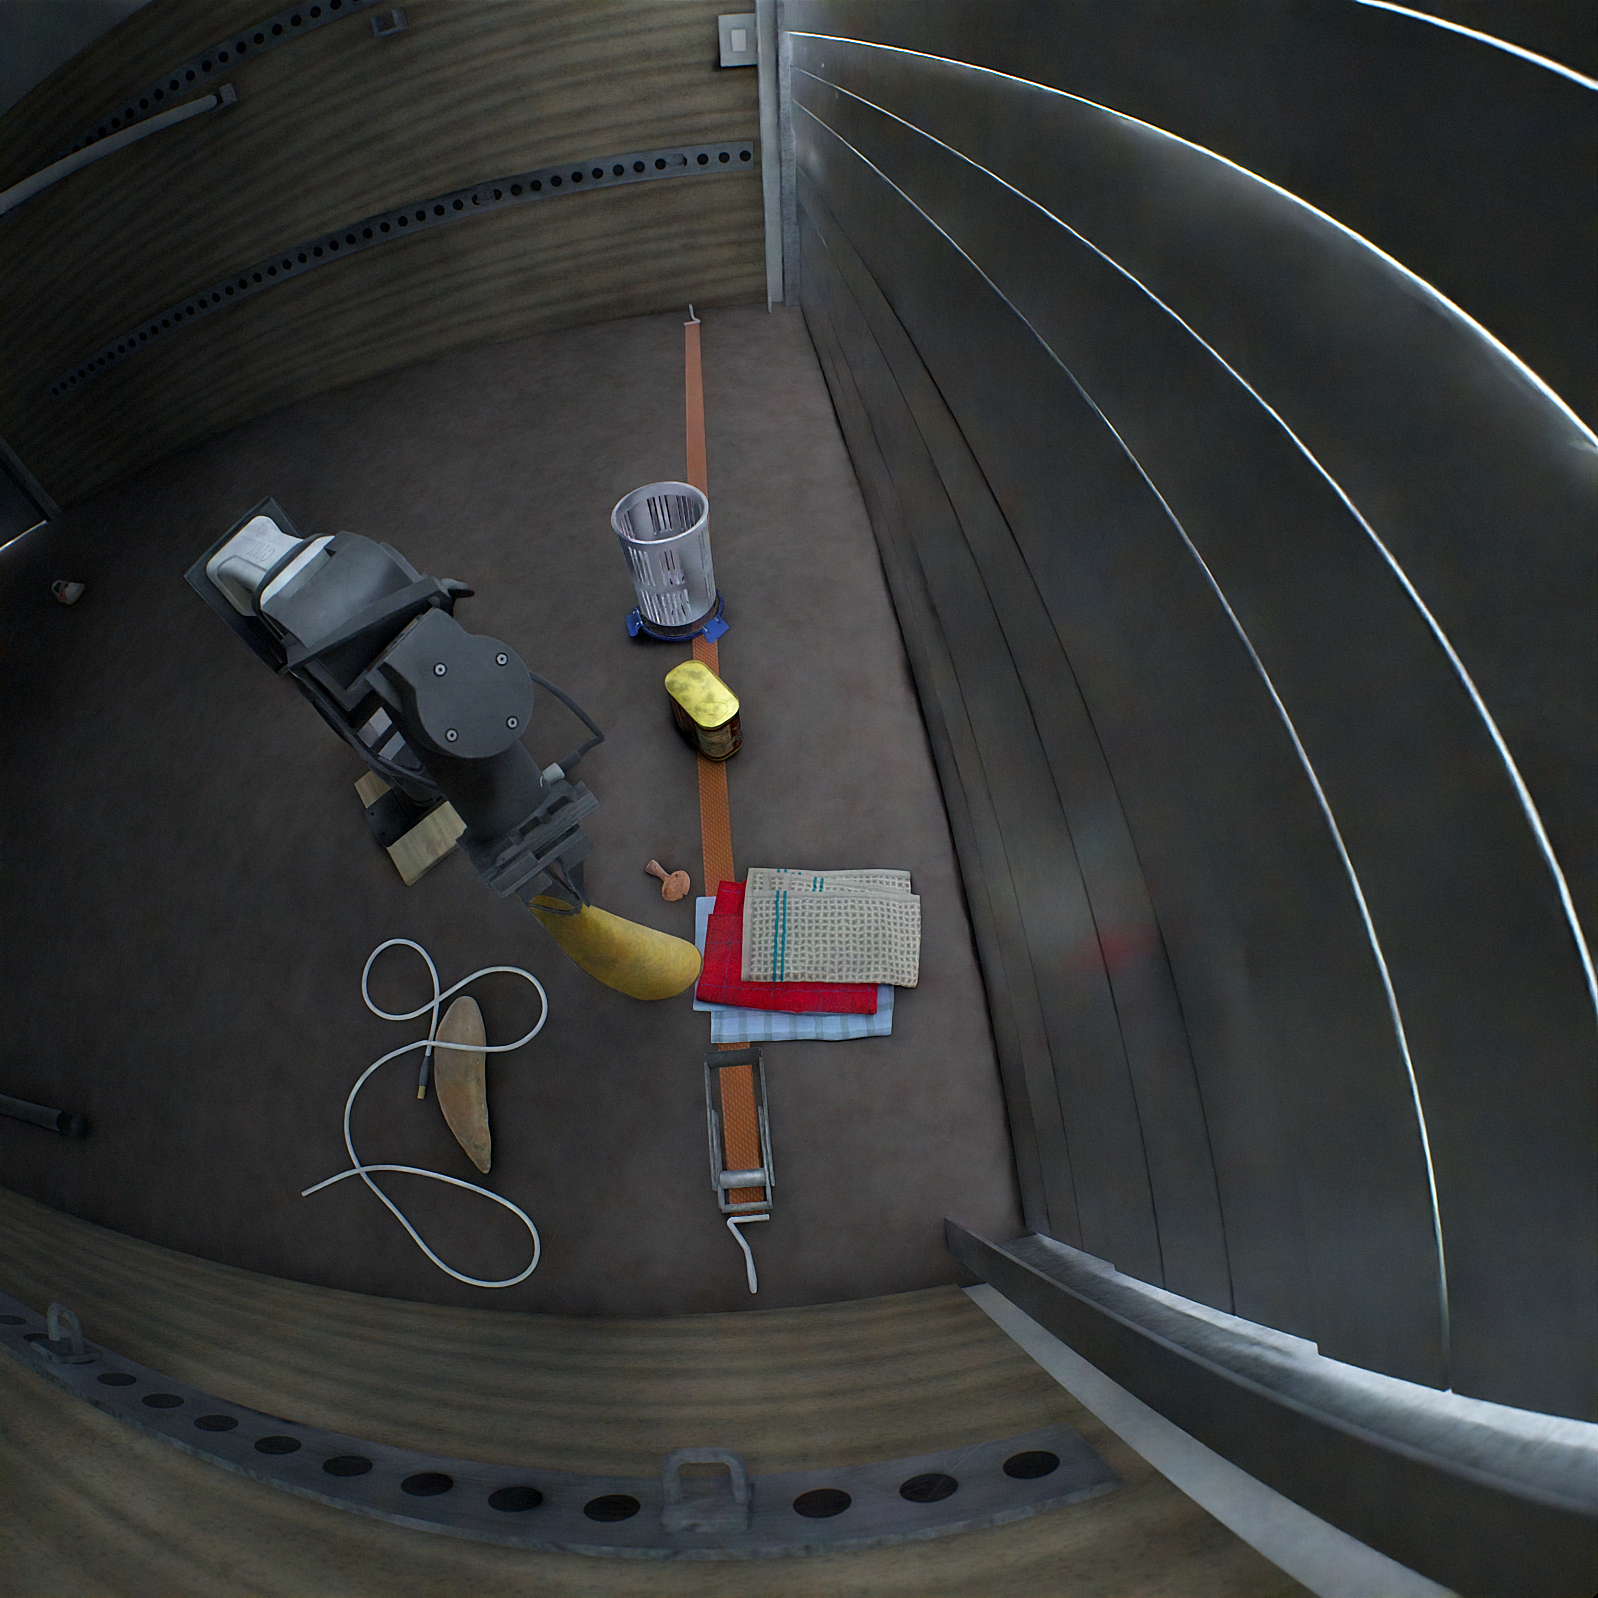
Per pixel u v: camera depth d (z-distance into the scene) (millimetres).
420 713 270
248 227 953
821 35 601
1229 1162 258
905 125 450
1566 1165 84
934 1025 682
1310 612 190
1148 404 259
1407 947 156
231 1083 642
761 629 932
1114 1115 385
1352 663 174
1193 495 244
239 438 1381
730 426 1177
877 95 494
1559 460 81
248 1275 513
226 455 1344
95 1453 118
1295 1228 203
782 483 1086
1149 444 267
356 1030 682
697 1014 694
